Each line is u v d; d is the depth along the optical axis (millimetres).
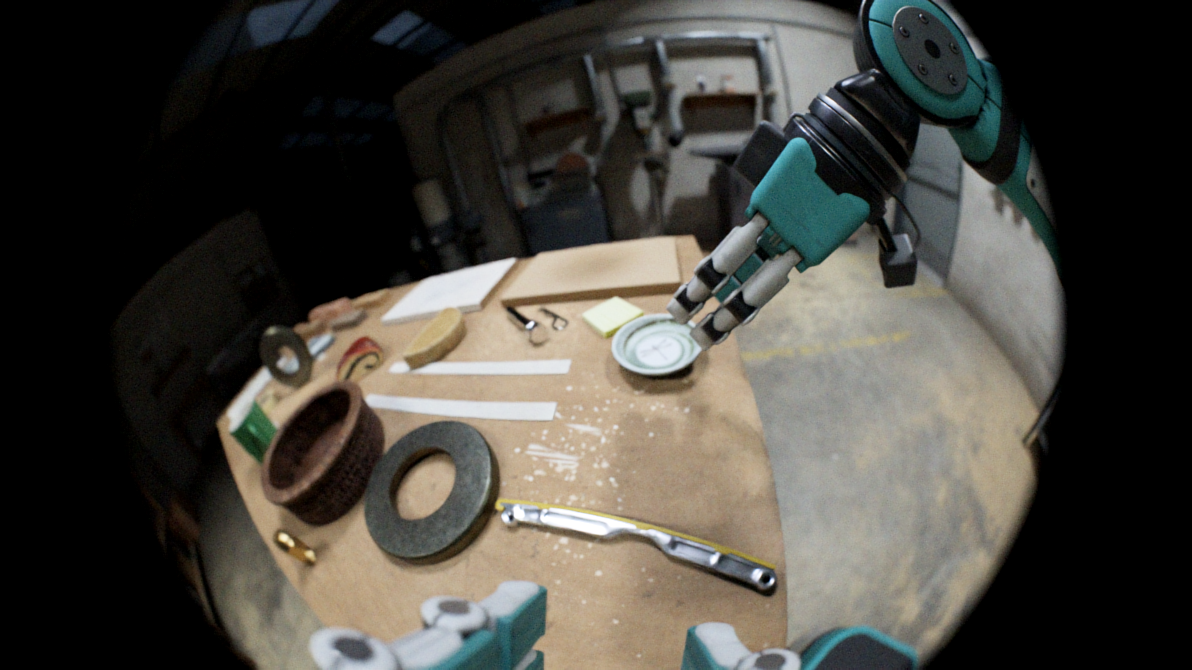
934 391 708
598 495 195
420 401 328
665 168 2490
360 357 403
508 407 291
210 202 2812
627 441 230
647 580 134
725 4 1368
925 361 858
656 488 189
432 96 2331
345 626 90
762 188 119
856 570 412
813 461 819
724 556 127
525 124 2300
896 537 401
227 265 2138
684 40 1641
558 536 172
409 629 105
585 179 2325
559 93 2232
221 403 1851
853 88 58
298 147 5151
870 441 753
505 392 315
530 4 3608
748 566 117
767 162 121
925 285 1282
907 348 986
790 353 1306
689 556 134
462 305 510
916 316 1114
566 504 193
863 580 366
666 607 115
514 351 379
